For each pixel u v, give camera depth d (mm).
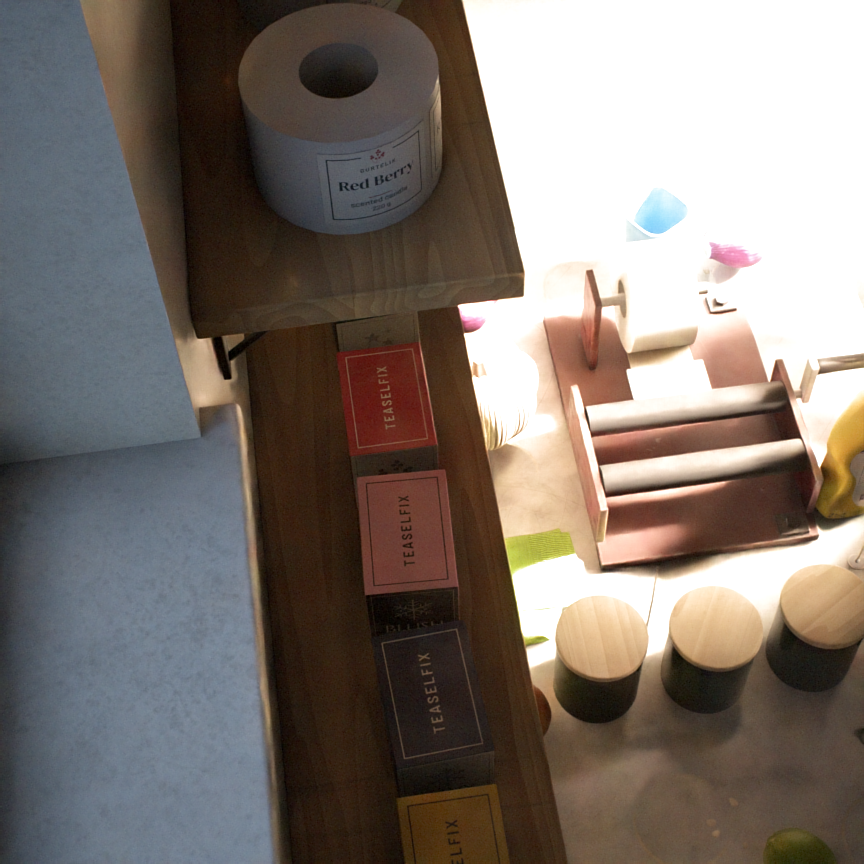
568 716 1422
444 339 1173
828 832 1352
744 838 1352
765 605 1481
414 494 1012
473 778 938
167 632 681
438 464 1056
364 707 1003
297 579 1059
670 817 1365
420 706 927
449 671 939
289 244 782
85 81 549
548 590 1487
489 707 1000
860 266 1985
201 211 797
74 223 607
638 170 1776
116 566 701
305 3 842
